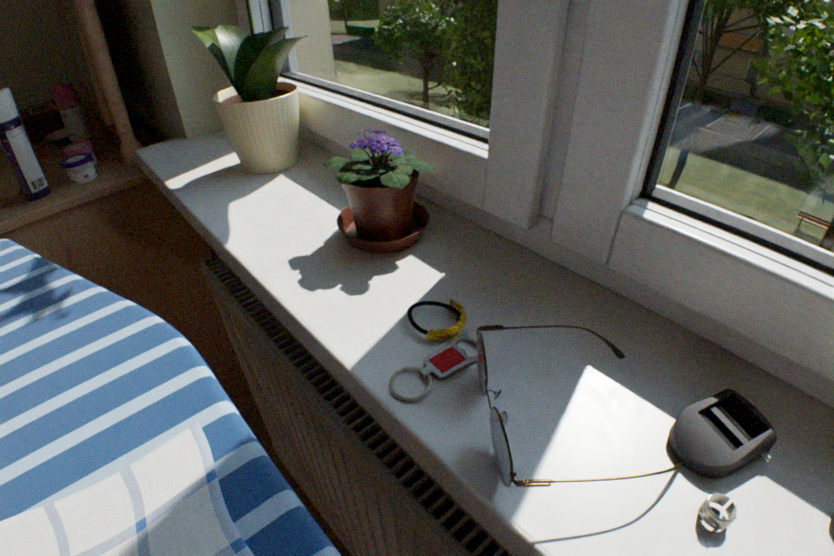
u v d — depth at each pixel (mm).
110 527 231
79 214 797
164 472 261
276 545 230
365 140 465
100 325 371
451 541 377
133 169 859
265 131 644
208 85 826
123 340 356
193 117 835
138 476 258
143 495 248
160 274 969
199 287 1052
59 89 838
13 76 1093
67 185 810
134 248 903
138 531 231
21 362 332
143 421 293
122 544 224
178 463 267
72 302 397
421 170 477
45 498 241
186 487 254
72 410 297
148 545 225
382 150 460
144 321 376
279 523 240
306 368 547
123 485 253
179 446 277
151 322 375
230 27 644
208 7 759
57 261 802
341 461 557
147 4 709
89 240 831
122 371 329
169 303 1014
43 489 246
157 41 745
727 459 277
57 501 240
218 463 269
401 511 430
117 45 1045
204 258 1028
